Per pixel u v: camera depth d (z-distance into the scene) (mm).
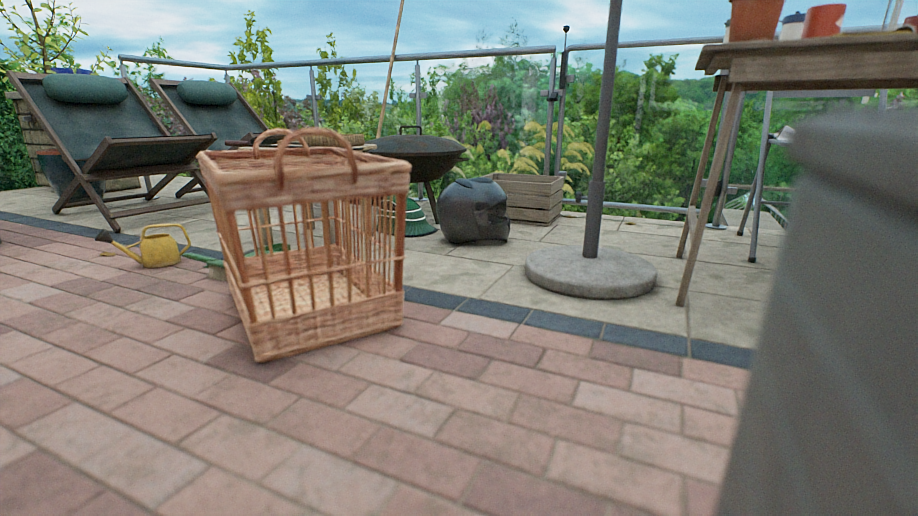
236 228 911
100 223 2354
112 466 738
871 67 1001
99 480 714
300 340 1071
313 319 1069
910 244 179
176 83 2882
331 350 1101
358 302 1117
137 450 774
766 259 1787
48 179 2792
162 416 861
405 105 8321
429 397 920
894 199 187
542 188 2248
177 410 878
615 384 965
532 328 1214
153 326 1222
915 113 215
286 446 786
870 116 270
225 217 991
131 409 880
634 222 2391
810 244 292
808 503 240
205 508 661
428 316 1284
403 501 674
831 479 213
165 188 3440
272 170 907
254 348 1018
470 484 710
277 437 808
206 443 792
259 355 1023
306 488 697
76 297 1412
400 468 735
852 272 224
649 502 671
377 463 745
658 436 809
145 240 1659
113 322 1250
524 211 2324
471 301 1385
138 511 656
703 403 900
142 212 2252
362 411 875
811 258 286
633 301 1386
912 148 176
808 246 295
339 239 1592
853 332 213
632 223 2363
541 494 686
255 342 1008
